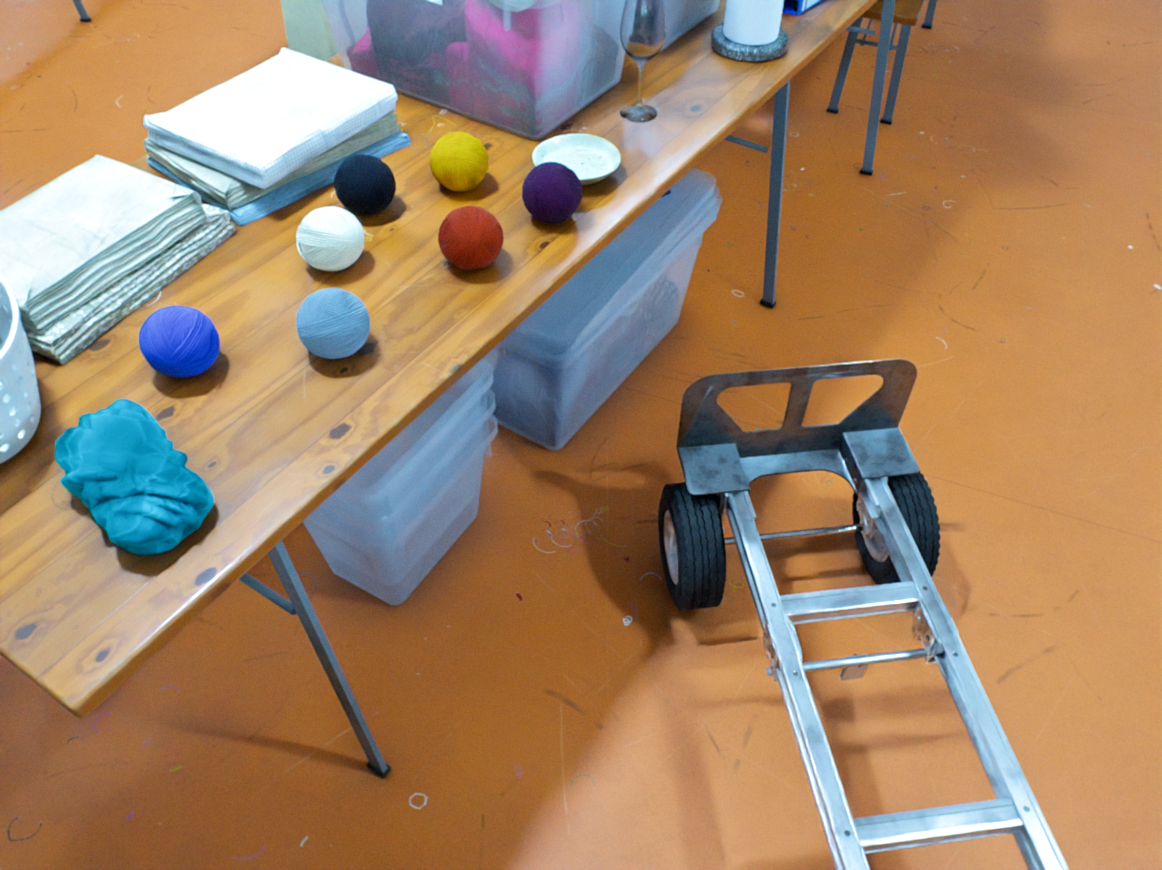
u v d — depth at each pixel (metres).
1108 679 1.791
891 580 1.831
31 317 1.228
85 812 1.600
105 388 1.227
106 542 1.056
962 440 2.221
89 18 3.773
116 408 1.136
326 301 1.216
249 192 1.496
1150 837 1.587
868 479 1.768
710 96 1.797
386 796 1.623
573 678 1.782
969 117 3.301
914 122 3.274
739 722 1.723
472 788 1.634
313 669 1.790
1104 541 2.018
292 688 1.762
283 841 1.569
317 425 1.184
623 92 1.806
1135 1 4.011
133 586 1.015
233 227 1.465
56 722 1.712
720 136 1.710
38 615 0.989
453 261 1.381
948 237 2.796
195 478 1.084
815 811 1.612
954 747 1.694
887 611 1.607
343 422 1.188
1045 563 1.977
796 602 1.586
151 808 1.605
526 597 1.906
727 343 2.455
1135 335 2.491
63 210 1.355
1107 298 2.600
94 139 3.143
